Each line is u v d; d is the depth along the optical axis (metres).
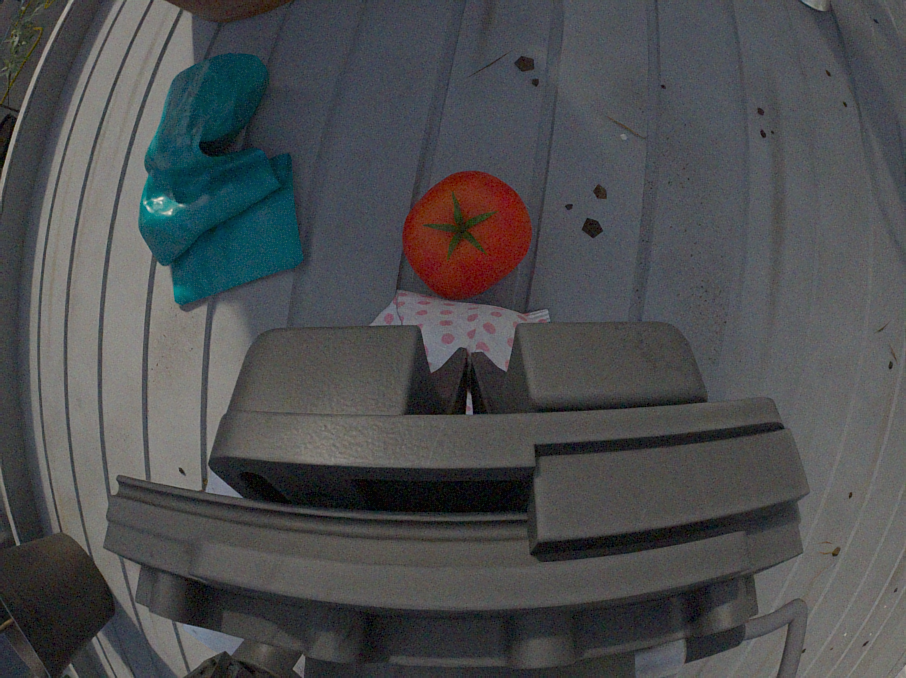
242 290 0.256
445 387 0.098
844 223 0.202
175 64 0.255
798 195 0.207
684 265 0.223
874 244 0.199
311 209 0.251
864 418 0.208
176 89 0.218
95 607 0.274
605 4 0.214
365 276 0.246
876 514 0.207
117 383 0.278
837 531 0.215
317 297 0.250
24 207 0.282
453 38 0.232
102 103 0.268
